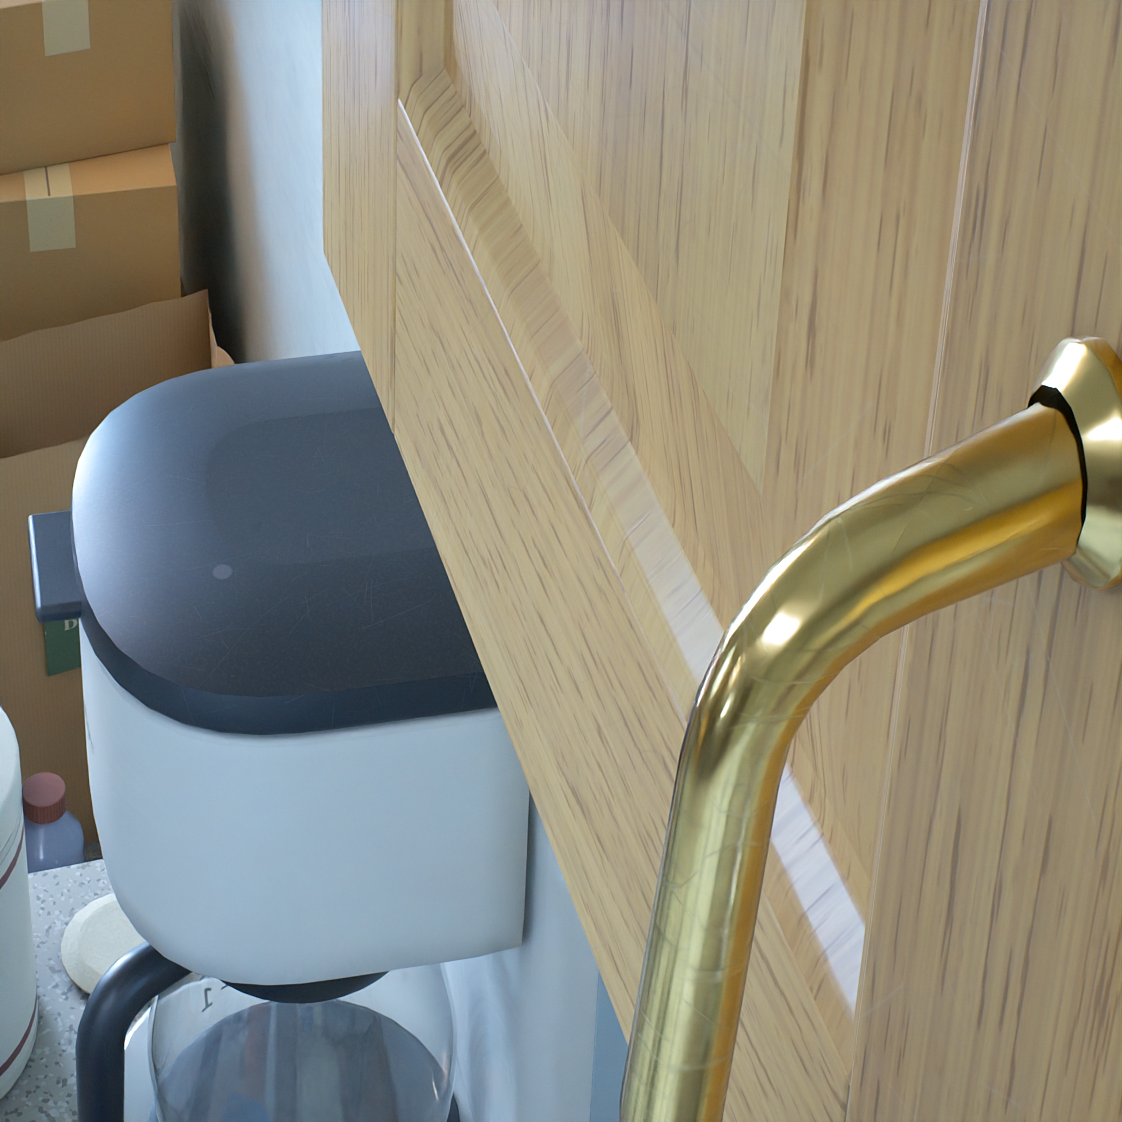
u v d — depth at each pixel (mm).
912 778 308
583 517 433
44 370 2551
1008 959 288
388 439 931
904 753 310
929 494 248
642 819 419
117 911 1184
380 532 891
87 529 901
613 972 446
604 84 399
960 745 294
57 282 2613
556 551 452
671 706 397
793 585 249
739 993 270
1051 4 253
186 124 2960
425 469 544
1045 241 260
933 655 298
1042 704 272
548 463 450
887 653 330
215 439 929
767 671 250
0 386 2539
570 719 455
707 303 364
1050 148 257
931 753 302
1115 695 256
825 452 335
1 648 2467
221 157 2742
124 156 2626
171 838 878
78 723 2546
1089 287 252
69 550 905
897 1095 324
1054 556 250
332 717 847
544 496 455
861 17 307
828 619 248
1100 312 251
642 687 411
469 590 518
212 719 846
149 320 2575
